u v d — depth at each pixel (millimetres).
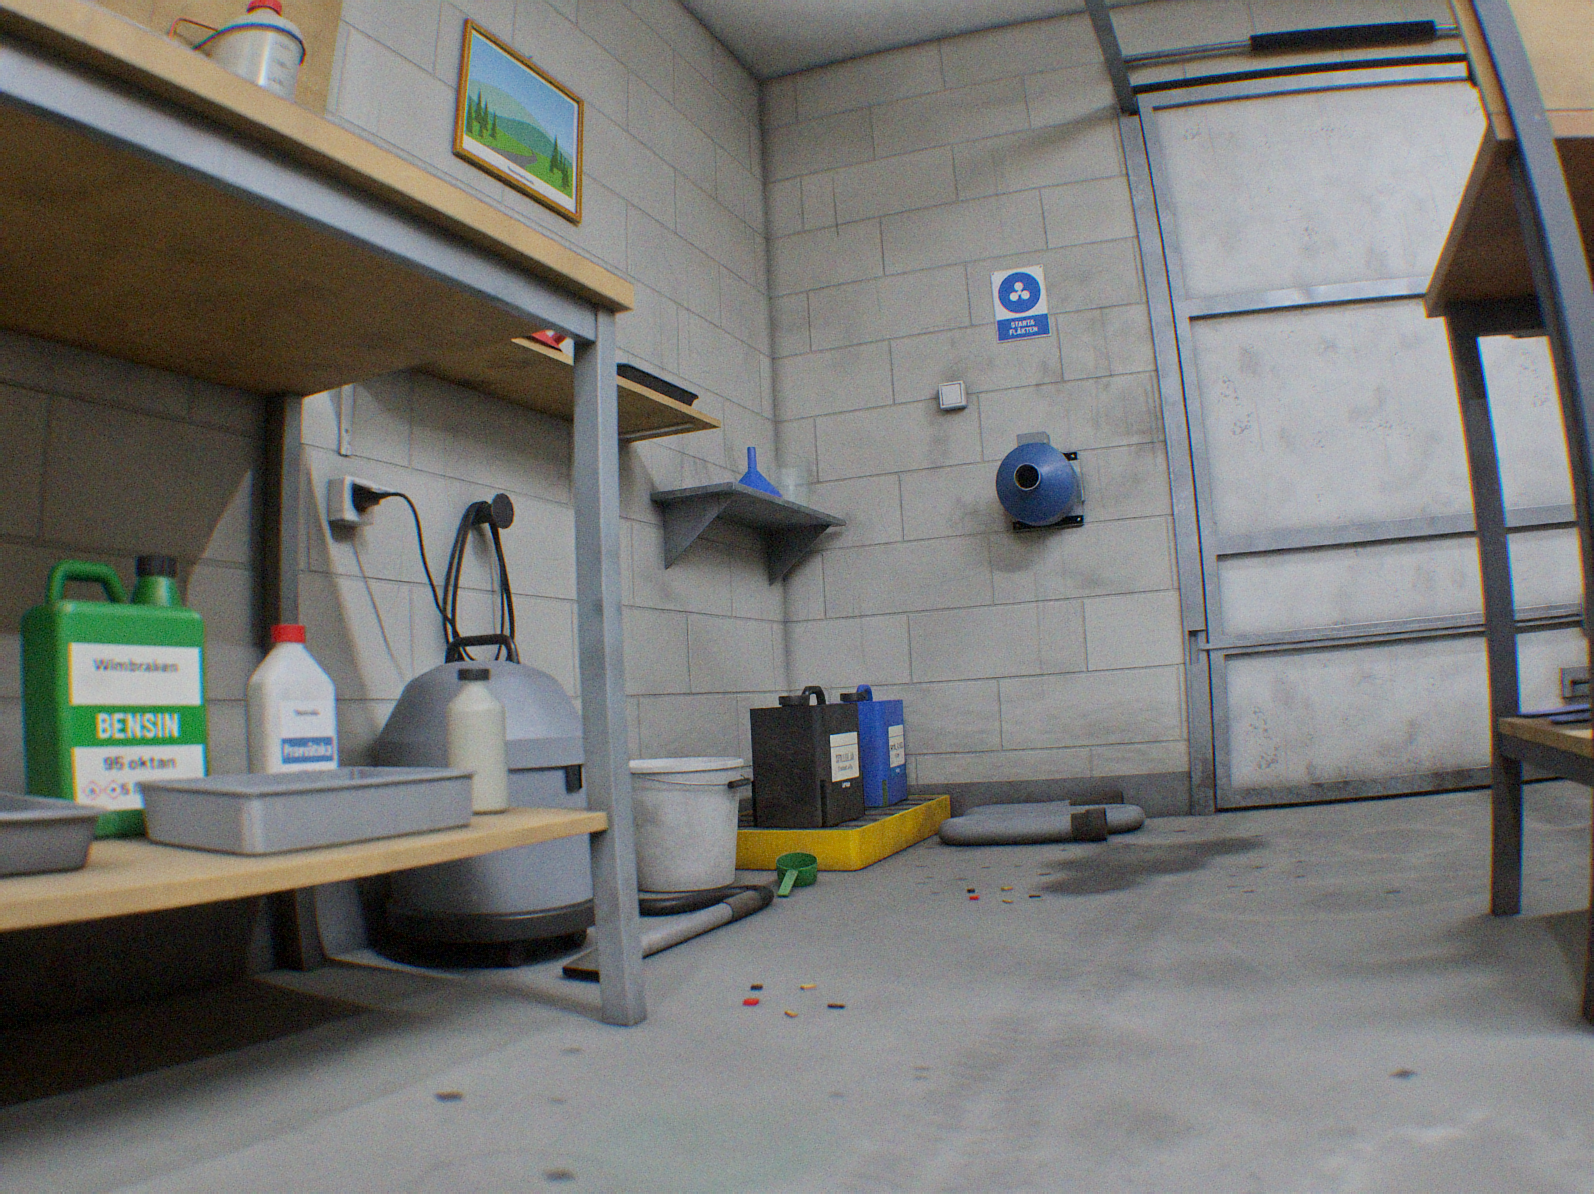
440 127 1985
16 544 1137
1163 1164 746
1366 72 2748
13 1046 942
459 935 1502
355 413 1758
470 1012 1296
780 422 3387
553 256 1205
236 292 1149
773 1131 899
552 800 1595
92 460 1258
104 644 943
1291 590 2811
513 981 1465
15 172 767
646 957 1620
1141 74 3011
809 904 2017
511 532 2147
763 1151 853
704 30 3138
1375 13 2724
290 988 1362
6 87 576
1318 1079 863
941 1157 817
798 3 3046
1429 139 2693
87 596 1241
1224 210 2936
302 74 1603
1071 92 3094
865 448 3275
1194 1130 803
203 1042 1076
